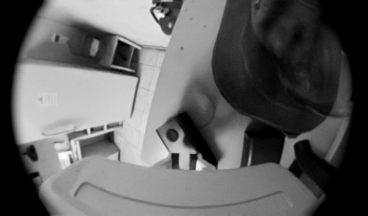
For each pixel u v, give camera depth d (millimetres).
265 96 98
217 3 144
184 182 67
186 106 180
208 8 151
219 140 163
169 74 187
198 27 162
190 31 167
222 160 162
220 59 116
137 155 1481
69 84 571
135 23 625
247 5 94
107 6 404
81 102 710
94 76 760
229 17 106
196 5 158
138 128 1416
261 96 102
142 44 1209
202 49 163
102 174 61
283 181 51
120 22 627
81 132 976
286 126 91
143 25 645
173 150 158
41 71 344
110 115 1063
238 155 152
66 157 981
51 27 486
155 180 67
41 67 337
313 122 76
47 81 403
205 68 164
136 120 1418
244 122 147
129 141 1518
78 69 607
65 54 758
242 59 104
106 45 1003
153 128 208
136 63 1359
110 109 1042
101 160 78
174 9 321
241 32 103
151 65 1268
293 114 87
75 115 678
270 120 99
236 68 110
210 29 155
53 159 794
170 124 157
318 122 72
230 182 64
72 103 632
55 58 664
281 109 93
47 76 394
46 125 439
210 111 166
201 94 169
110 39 972
